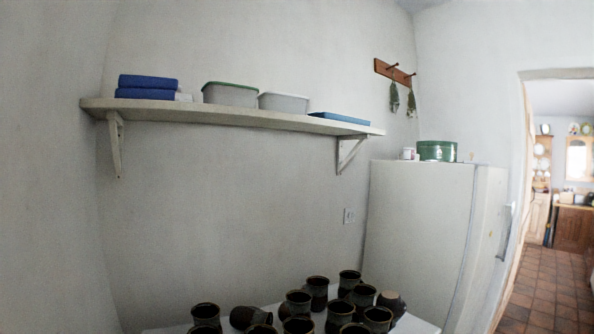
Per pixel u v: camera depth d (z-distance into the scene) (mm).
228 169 850
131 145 664
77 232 413
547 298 1496
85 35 365
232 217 870
